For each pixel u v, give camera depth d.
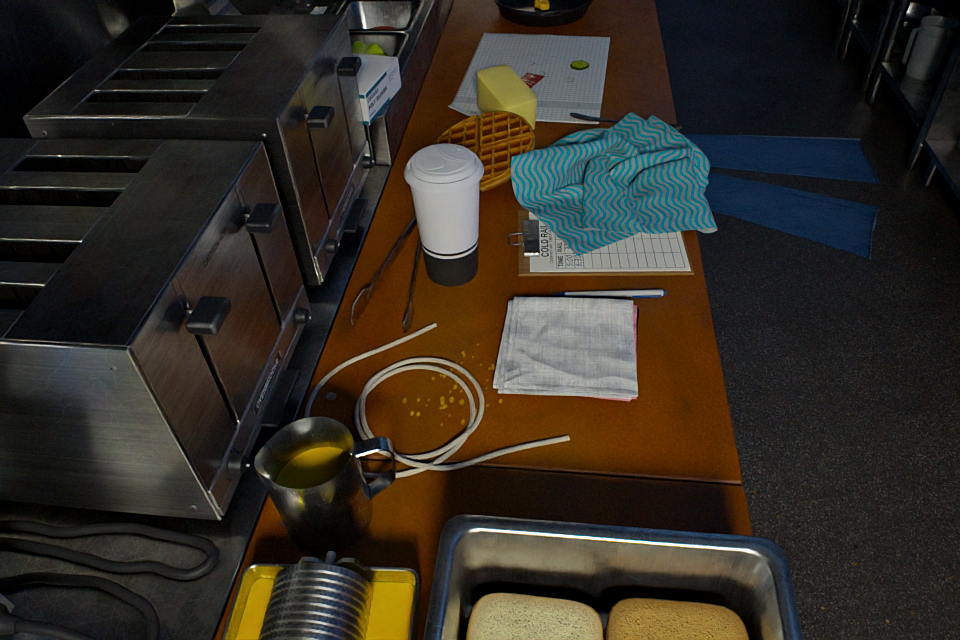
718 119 3.032
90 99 0.822
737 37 3.650
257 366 0.734
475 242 0.907
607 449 0.738
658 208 1.025
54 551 0.661
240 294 0.687
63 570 0.656
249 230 0.680
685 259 0.953
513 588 0.613
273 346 0.773
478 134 1.143
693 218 1.011
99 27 1.024
